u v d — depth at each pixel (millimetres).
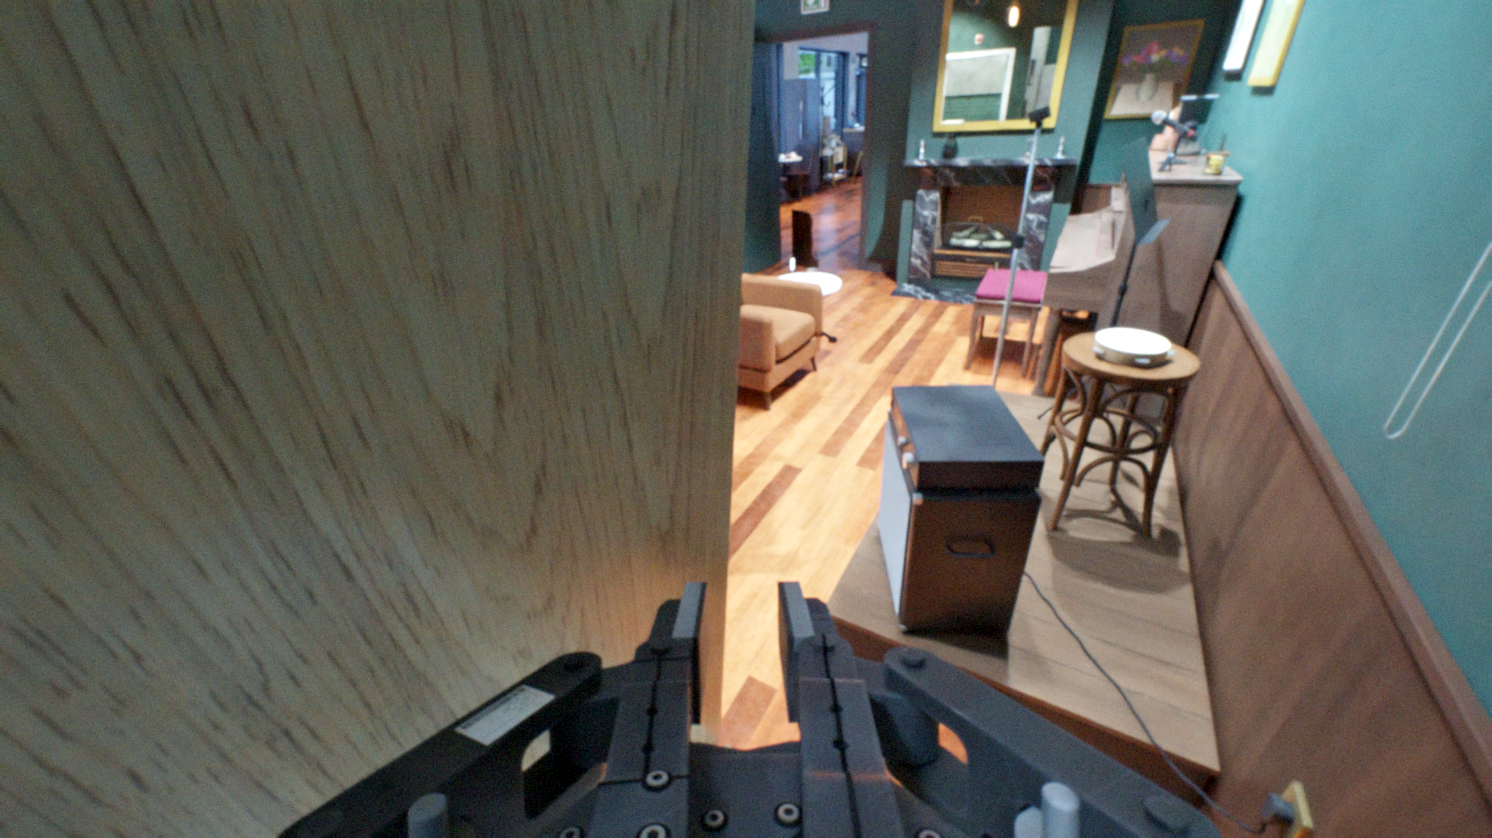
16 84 83
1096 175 4361
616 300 216
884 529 1823
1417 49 1158
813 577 2052
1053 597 1688
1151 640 1539
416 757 91
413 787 84
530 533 214
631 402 245
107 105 91
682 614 143
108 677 114
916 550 1450
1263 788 1079
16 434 94
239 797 146
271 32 106
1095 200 4425
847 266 5874
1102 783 83
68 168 90
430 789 84
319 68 114
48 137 87
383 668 173
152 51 94
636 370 241
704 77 221
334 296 129
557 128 168
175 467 113
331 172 121
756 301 3592
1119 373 1638
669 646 122
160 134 97
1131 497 2074
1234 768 1211
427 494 168
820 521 2324
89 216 93
